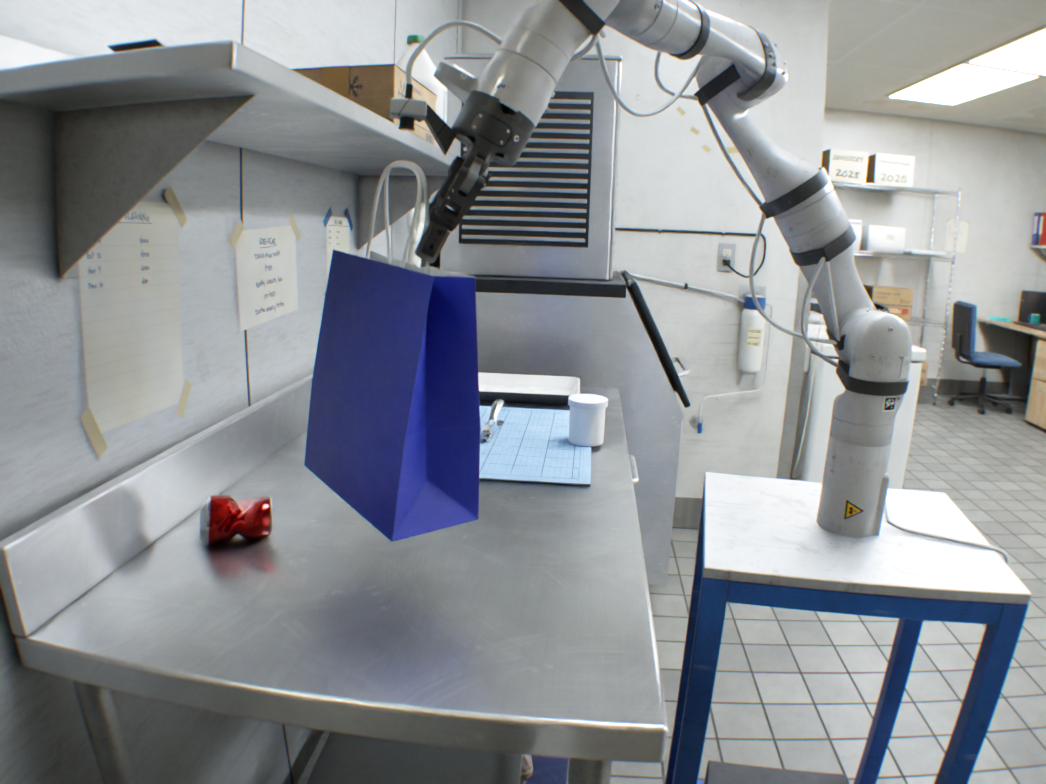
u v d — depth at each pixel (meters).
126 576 0.723
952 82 4.095
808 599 0.851
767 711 1.792
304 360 1.341
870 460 0.936
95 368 0.720
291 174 1.222
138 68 0.502
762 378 2.853
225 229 1.004
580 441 1.265
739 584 0.869
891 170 5.143
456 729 0.548
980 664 0.824
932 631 2.155
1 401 0.583
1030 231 5.525
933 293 5.735
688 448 2.946
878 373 0.909
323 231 1.397
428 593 0.740
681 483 2.982
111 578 0.715
